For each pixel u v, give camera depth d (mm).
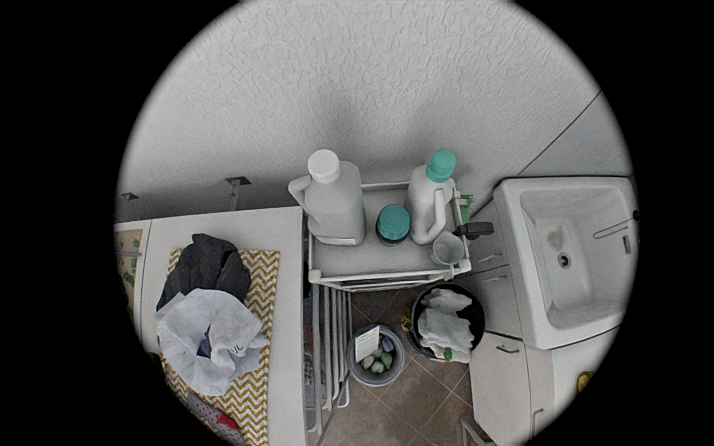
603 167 673
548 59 323
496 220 858
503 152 593
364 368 1152
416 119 463
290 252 507
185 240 515
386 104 420
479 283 1036
